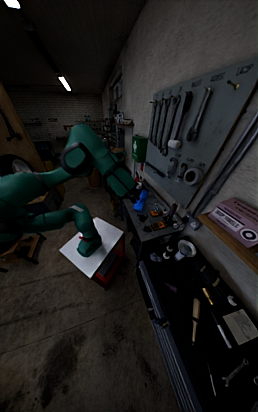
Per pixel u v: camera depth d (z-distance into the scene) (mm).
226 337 430
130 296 1177
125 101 1686
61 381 732
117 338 928
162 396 696
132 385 733
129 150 1997
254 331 446
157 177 1155
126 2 793
